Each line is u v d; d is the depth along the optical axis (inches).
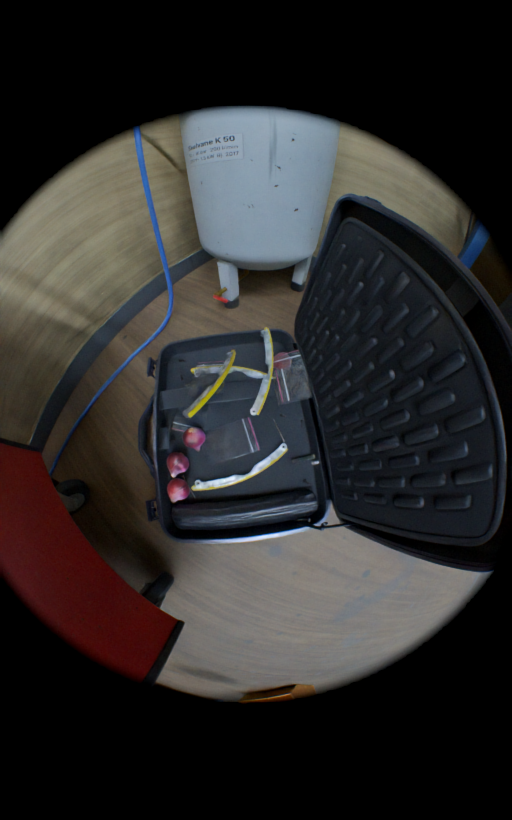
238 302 18.29
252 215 7.84
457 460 2.58
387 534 5.34
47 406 12.79
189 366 15.98
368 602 7.72
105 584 3.90
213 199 6.88
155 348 17.17
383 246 3.81
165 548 11.18
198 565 10.76
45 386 11.88
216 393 13.51
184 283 20.72
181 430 13.99
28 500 3.69
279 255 11.30
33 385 10.16
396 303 4.47
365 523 6.60
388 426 5.84
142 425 12.84
